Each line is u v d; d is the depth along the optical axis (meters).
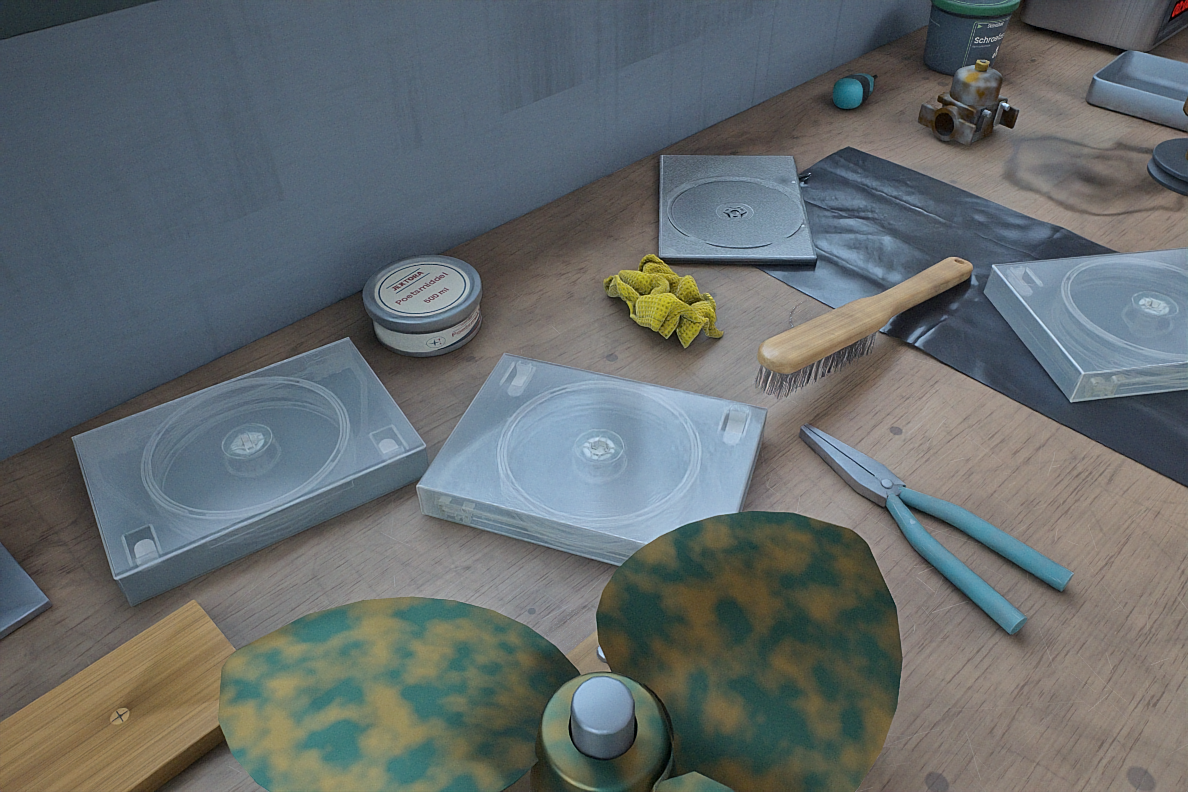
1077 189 0.848
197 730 0.440
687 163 0.883
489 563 0.531
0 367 0.574
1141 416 0.610
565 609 0.506
